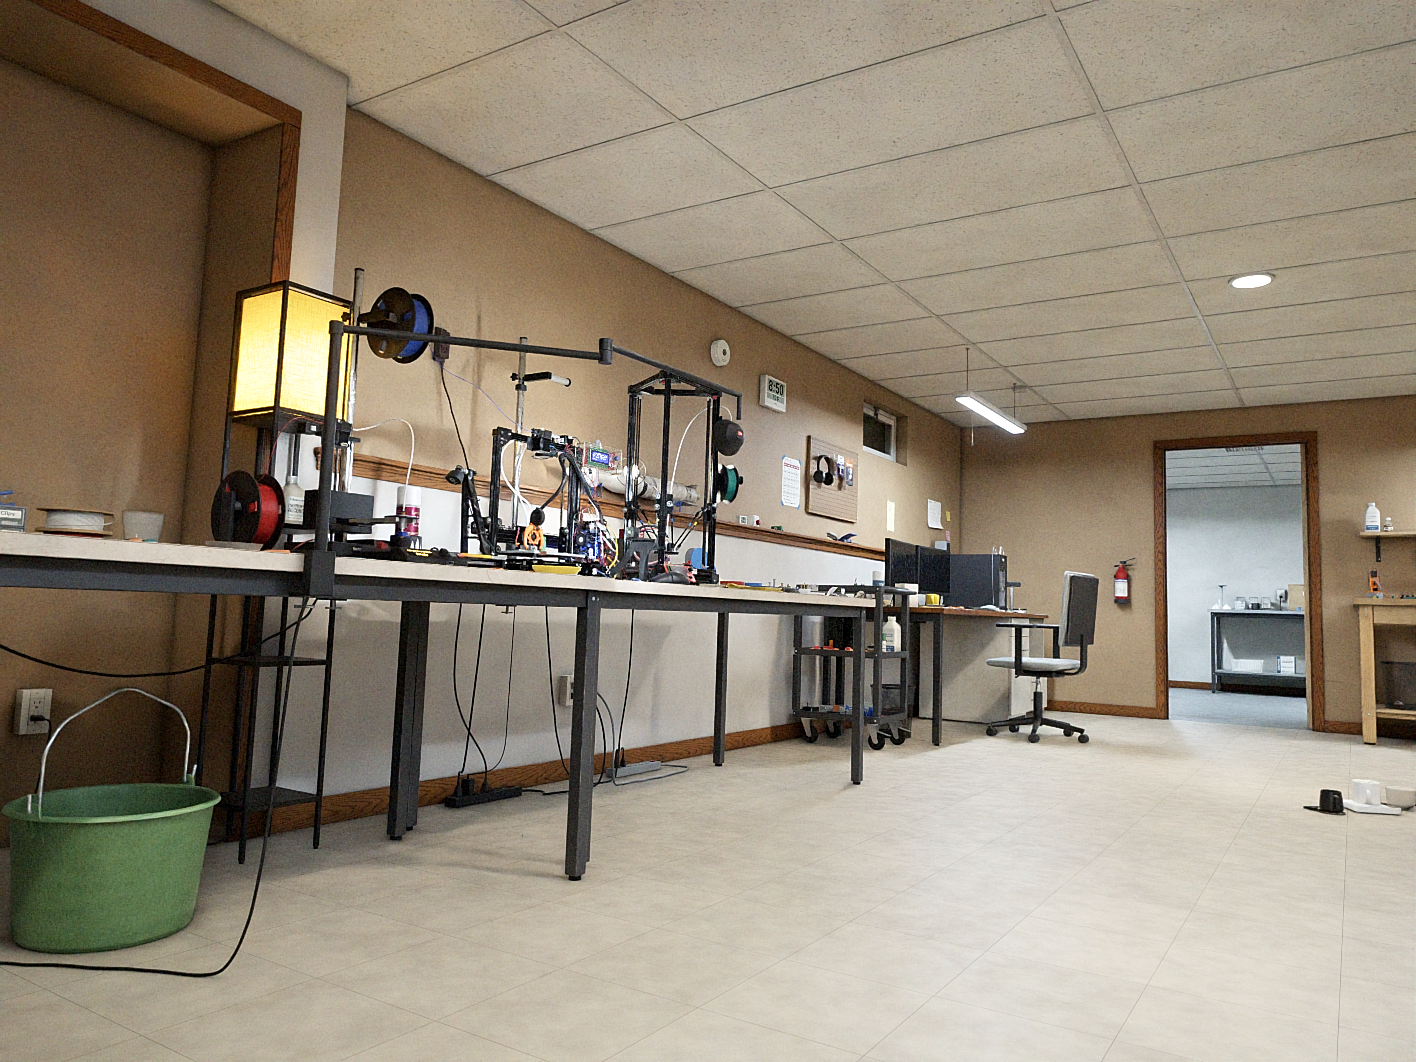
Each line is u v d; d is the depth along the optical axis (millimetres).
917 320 5477
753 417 5515
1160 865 2832
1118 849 3017
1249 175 3601
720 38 2856
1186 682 11398
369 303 3365
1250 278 4611
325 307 2777
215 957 1857
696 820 3230
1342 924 2315
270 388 2672
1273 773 4759
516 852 2729
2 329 2620
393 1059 1467
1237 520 11294
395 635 3236
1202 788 4235
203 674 2866
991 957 2004
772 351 5716
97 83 2746
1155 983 1889
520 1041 1543
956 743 5511
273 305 2703
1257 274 4564
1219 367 6240
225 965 1753
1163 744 5799
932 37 2816
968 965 1953
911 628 7000
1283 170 3553
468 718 3492
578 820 2469
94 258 2818
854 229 4225
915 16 2721
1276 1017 1742
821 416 6227
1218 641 11204
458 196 3715
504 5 2734
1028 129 3314
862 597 4101
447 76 3112
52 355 2720
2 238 2626
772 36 2838
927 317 5403
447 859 2629
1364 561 6820
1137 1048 1594
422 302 2781
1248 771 4798
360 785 3108
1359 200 3777
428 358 3575
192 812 1981
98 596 2804
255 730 2817
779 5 2692
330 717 3023
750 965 1911
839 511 6355
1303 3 2608
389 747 3205
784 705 5421
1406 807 3860
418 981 1773
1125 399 7203
